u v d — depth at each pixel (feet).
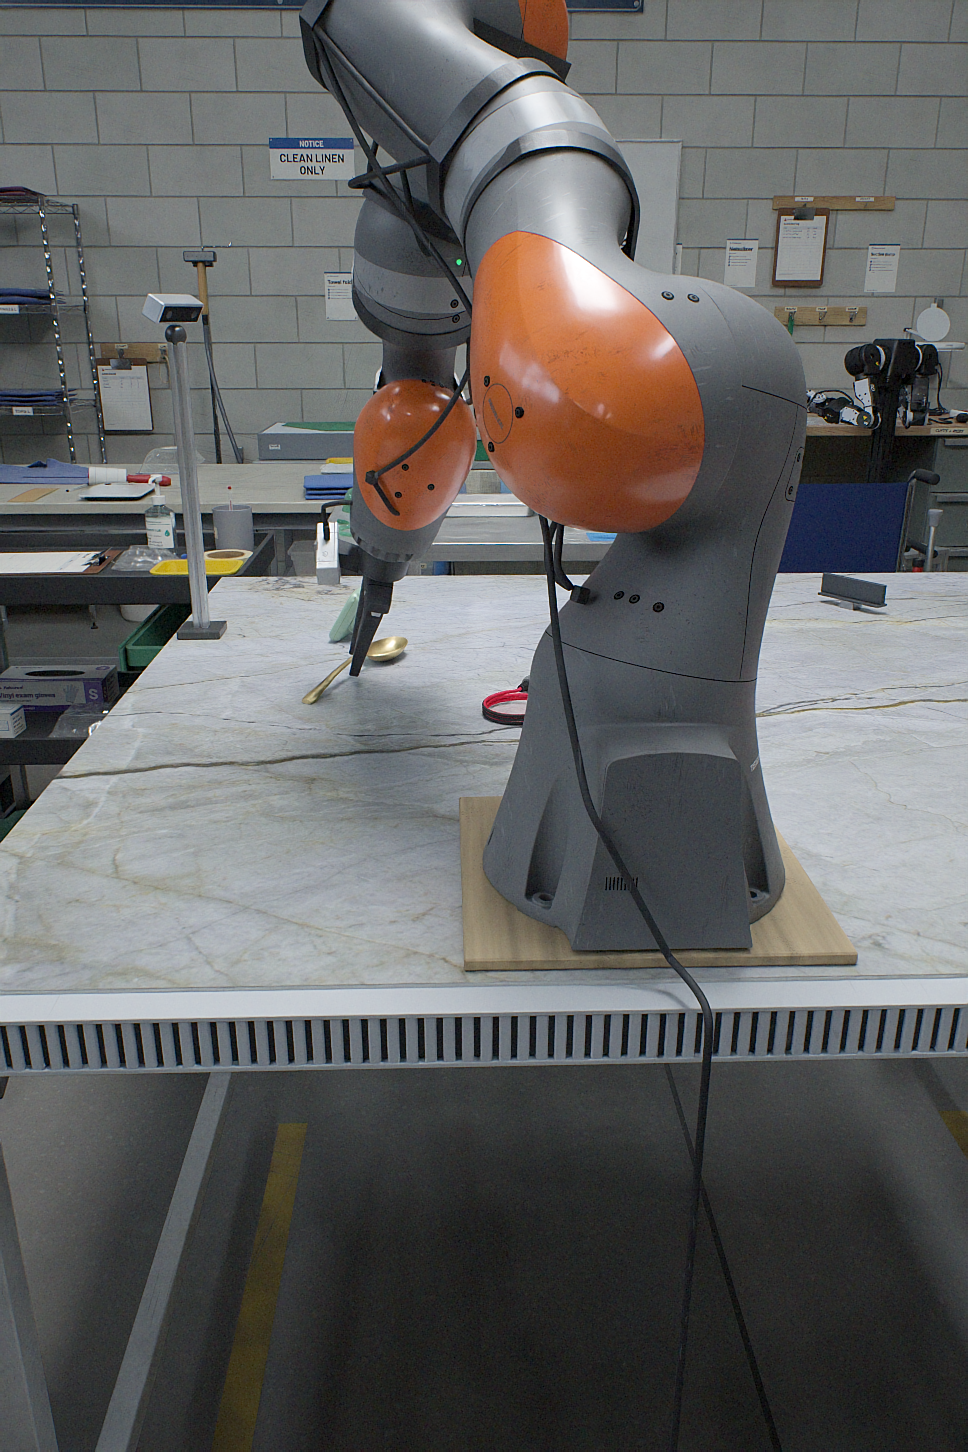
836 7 15.195
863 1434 4.627
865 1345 5.025
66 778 3.594
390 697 4.350
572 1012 2.422
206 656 4.864
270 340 16.485
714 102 15.556
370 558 4.142
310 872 2.994
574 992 2.484
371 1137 6.287
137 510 9.688
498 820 2.893
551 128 2.581
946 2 15.212
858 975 2.537
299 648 4.981
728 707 2.582
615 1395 4.792
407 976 2.526
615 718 2.544
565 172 2.515
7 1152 6.172
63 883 2.935
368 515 3.947
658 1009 2.427
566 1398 4.779
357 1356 4.970
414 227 2.805
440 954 2.613
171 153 15.585
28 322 16.315
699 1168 2.464
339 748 3.842
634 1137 6.289
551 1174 6.019
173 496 9.993
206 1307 5.213
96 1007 2.429
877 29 15.301
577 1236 5.615
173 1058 2.435
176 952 2.620
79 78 15.234
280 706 4.250
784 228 16.066
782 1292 5.296
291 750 3.825
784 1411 4.723
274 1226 5.674
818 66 15.438
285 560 17.377
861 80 15.513
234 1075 5.790
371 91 2.751
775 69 15.435
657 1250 5.532
